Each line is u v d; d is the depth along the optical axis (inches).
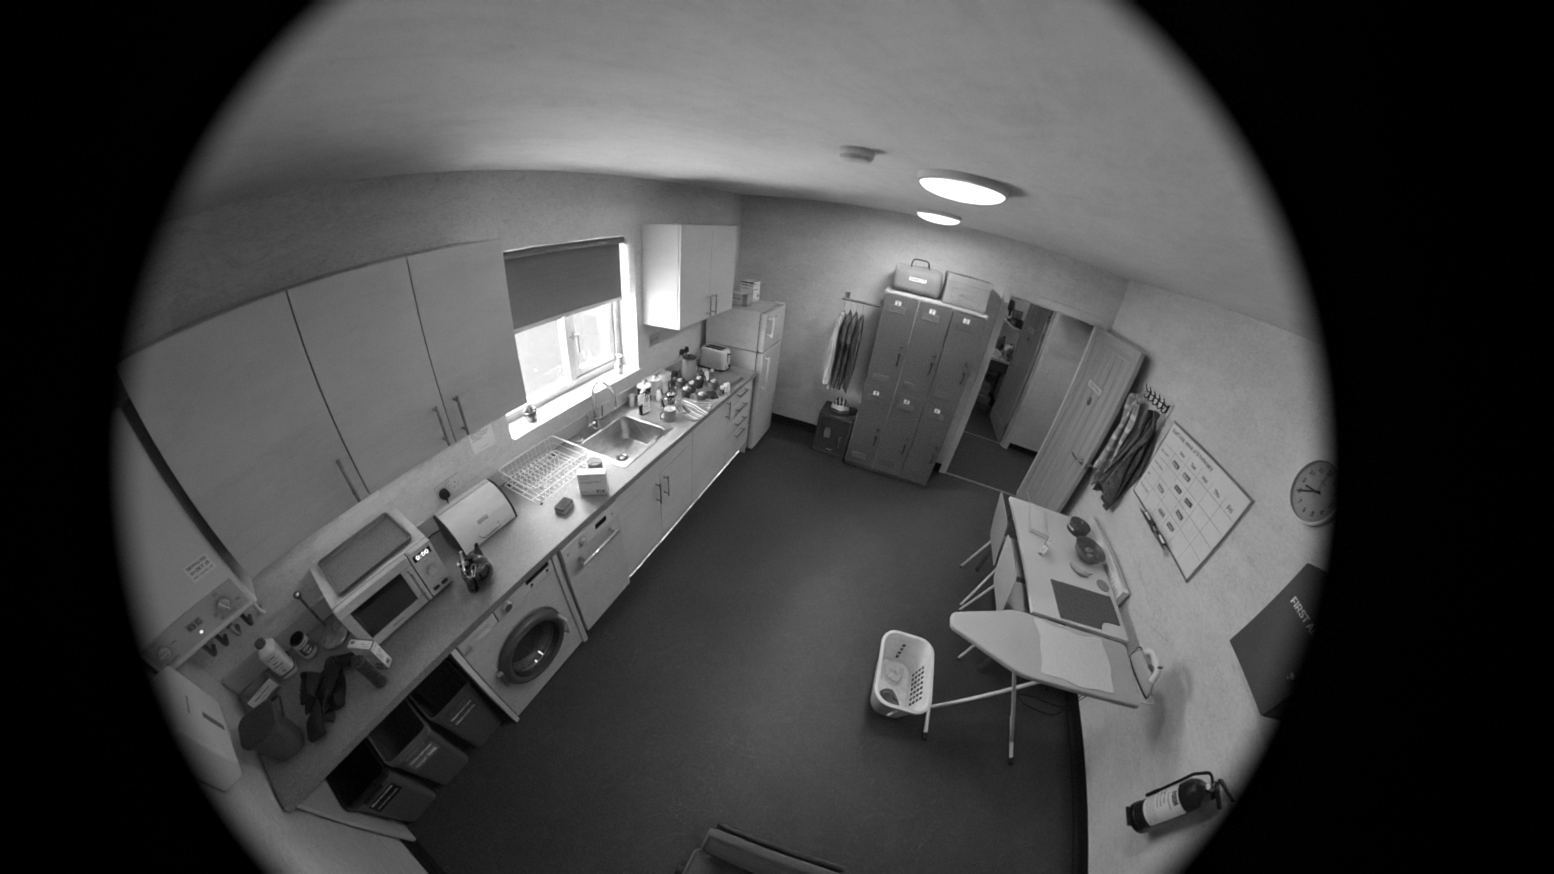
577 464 85.45
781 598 100.79
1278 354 30.14
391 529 49.86
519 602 62.01
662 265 95.42
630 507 88.58
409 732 56.83
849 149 35.33
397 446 43.56
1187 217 16.98
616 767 62.85
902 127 24.82
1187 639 41.69
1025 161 23.48
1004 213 55.20
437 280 41.65
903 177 48.03
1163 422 64.78
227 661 28.43
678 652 86.06
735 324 133.17
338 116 14.09
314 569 40.78
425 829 44.70
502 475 77.20
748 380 131.81
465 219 51.31
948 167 34.64
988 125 18.79
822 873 28.38
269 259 27.26
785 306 142.00
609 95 22.73
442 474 63.71
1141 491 68.78
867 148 34.79
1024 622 55.60
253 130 10.15
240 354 22.31
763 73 18.33
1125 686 42.13
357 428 37.52
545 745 64.29
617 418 103.56
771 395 160.46
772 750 67.88
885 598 101.22
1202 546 44.56
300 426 30.52
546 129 31.06
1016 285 107.03
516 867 43.88
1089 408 96.80
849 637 91.00
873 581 106.29
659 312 103.37
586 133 34.78
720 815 56.80
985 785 57.69
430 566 50.20
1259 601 28.30
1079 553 74.40
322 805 28.12
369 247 39.18
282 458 29.12
